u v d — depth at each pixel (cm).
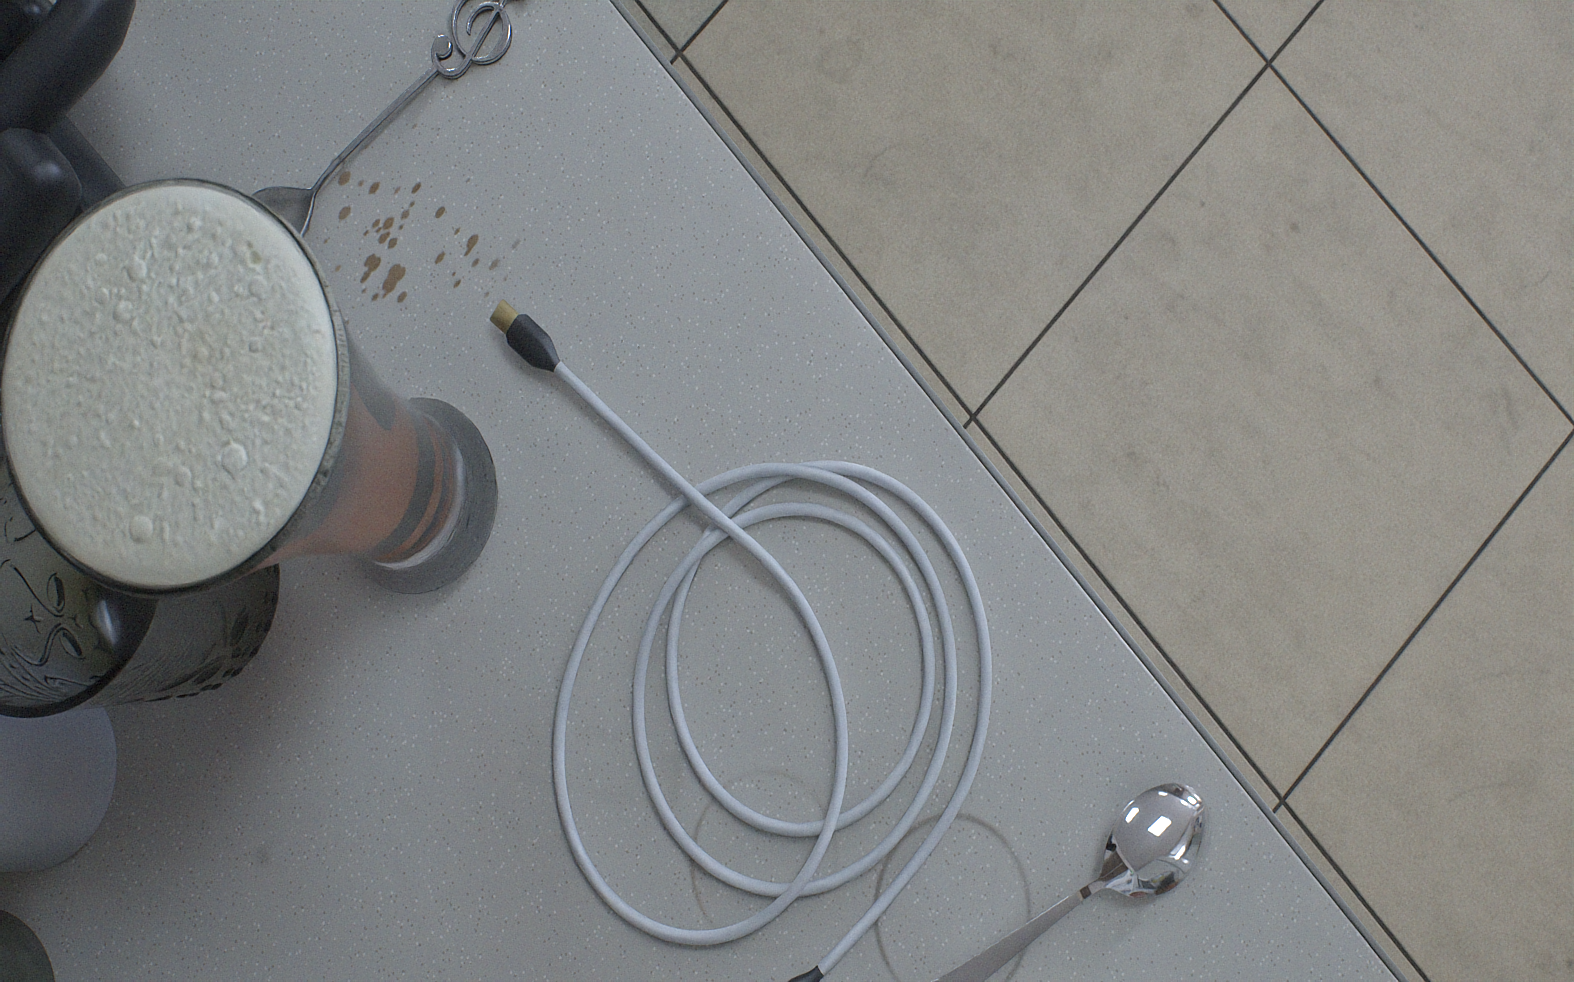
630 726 50.6
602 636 51.0
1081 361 143.8
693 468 51.6
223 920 49.9
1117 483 142.5
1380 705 140.3
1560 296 144.7
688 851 49.8
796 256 52.4
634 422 51.8
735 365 52.0
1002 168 145.8
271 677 50.8
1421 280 144.8
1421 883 138.6
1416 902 138.4
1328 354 144.0
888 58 147.0
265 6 53.3
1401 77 147.0
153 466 32.2
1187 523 142.1
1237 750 139.8
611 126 52.9
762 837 50.3
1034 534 51.4
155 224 32.9
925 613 50.7
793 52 147.0
